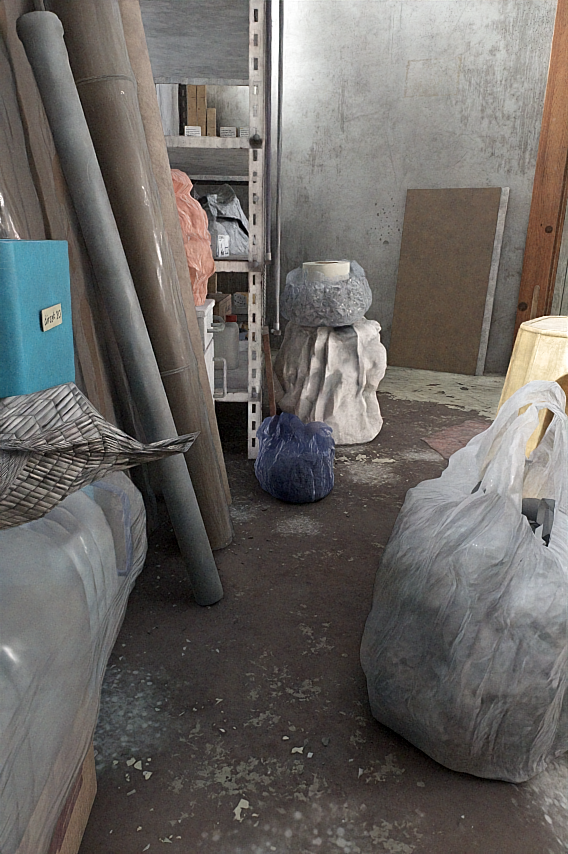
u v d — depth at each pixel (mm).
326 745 767
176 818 669
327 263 1972
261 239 1582
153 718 807
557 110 2586
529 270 2793
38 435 154
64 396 166
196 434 201
